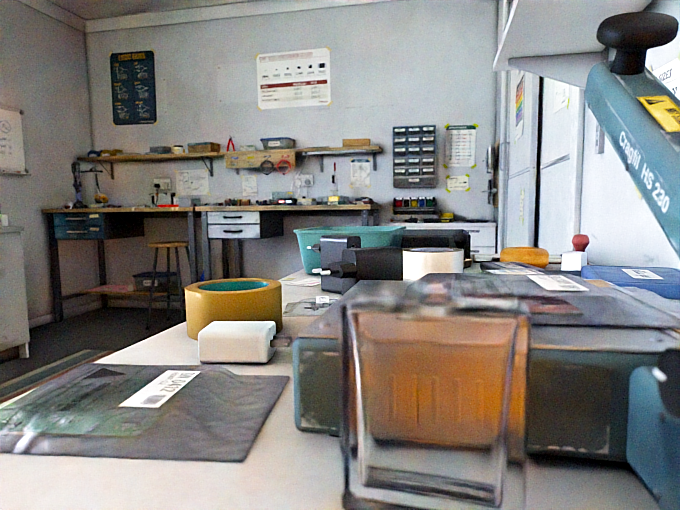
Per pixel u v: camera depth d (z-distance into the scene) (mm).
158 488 219
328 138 3696
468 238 1009
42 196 3632
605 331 248
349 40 3581
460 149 3494
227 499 210
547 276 338
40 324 3613
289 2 3612
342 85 3629
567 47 1022
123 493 215
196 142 3935
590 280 409
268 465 237
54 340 3188
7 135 3324
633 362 216
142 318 3797
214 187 3944
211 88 3855
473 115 3452
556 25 895
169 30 3878
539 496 209
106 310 4116
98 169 4159
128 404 277
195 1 3628
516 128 2559
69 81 3880
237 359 388
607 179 1040
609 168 1028
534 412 226
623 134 292
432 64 3473
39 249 3611
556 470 229
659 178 242
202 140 3921
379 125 3602
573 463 235
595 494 210
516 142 2561
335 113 3663
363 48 3565
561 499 207
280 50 3701
